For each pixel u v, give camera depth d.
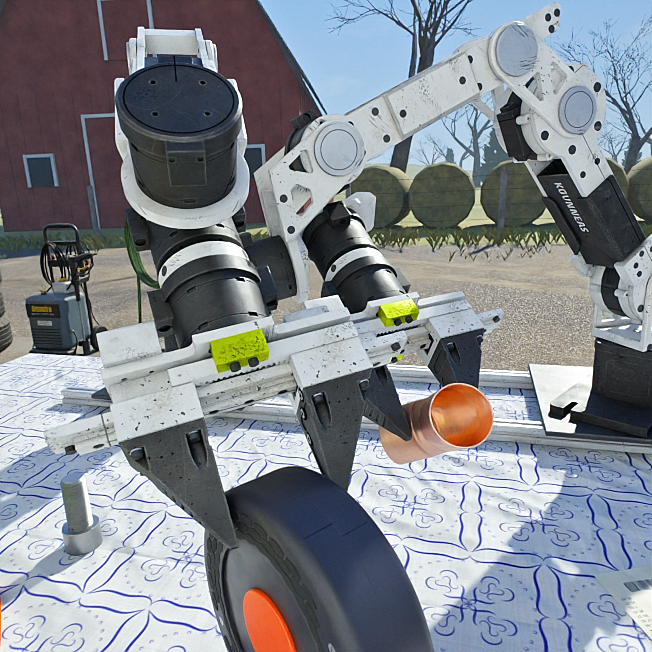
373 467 0.572
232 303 0.298
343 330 0.308
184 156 0.253
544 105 0.485
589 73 0.499
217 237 0.327
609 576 0.404
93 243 10.720
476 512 0.488
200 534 0.472
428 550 0.441
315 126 0.436
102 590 0.410
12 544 0.469
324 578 0.223
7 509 0.522
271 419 0.692
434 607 0.382
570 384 0.709
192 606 0.391
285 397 0.772
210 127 0.259
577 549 0.435
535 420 0.668
